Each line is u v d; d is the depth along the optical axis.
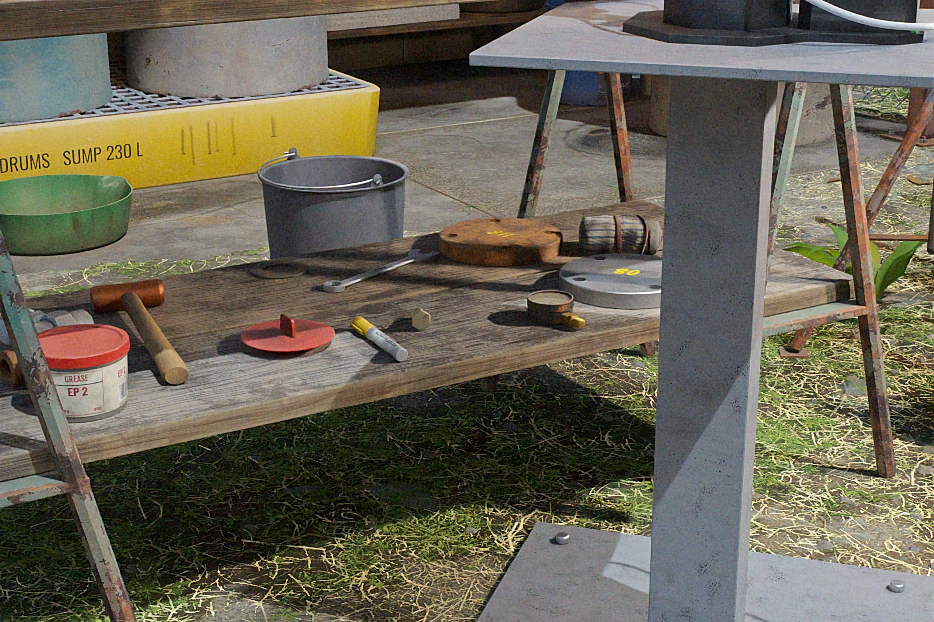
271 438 2.502
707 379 1.708
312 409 1.862
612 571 2.053
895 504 2.267
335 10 1.653
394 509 2.257
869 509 2.252
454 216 3.744
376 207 2.982
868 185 4.030
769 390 2.689
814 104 4.437
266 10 1.614
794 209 3.810
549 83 2.549
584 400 2.649
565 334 2.042
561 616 1.944
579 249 2.409
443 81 5.407
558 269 2.322
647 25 1.606
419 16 5.083
